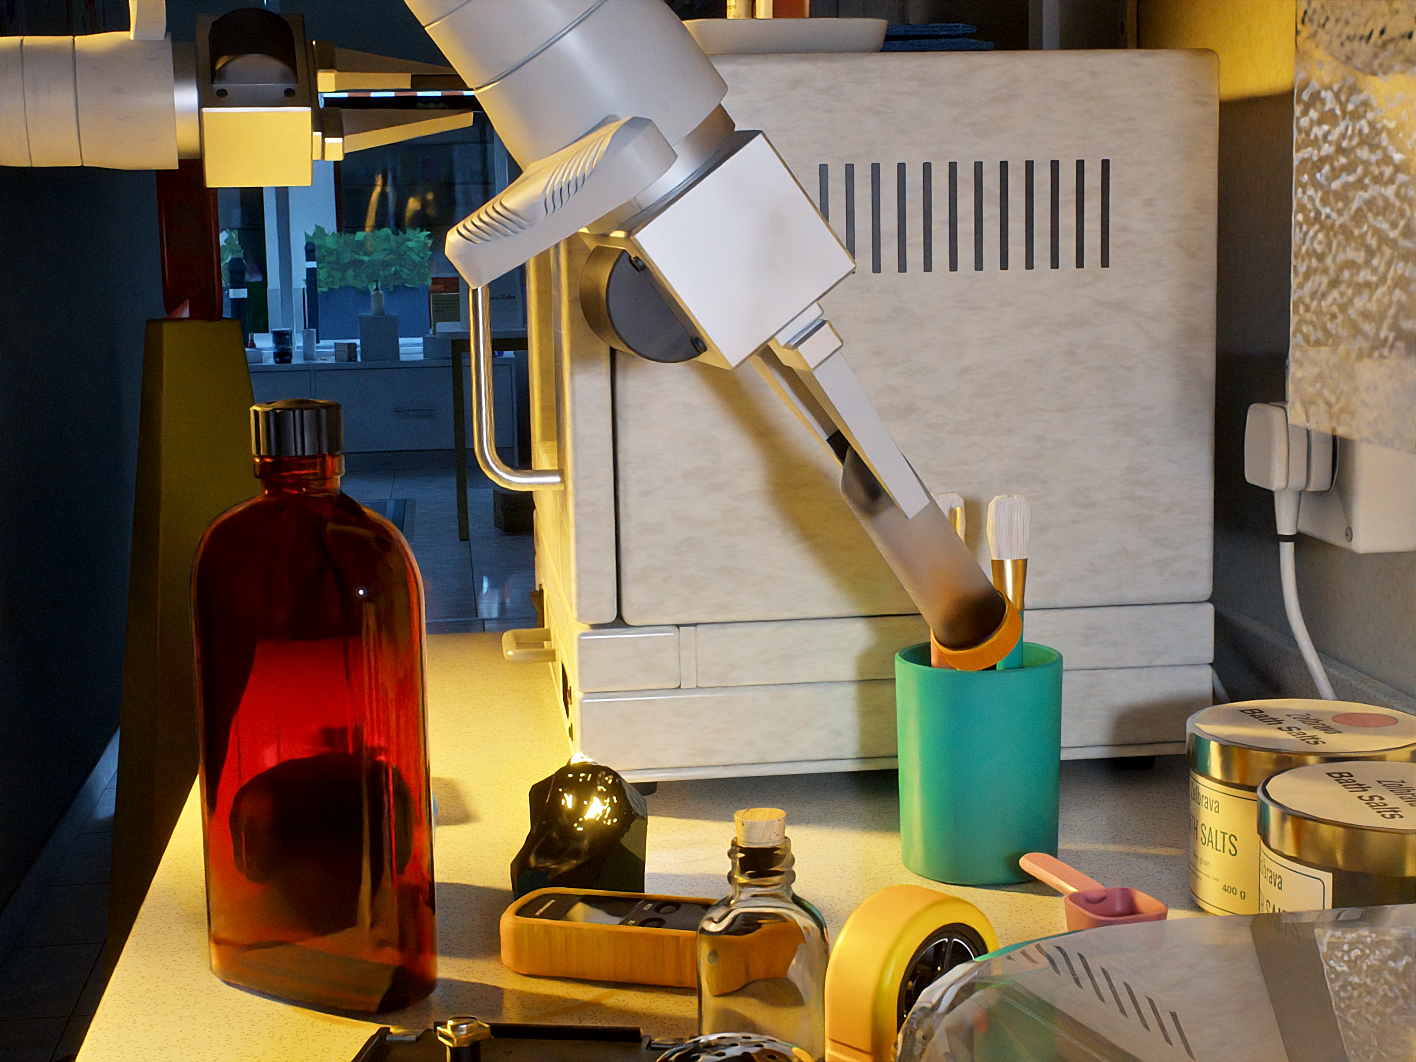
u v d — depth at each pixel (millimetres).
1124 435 1033
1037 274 1017
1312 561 1072
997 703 887
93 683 4466
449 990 793
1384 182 975
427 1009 775
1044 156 1009
